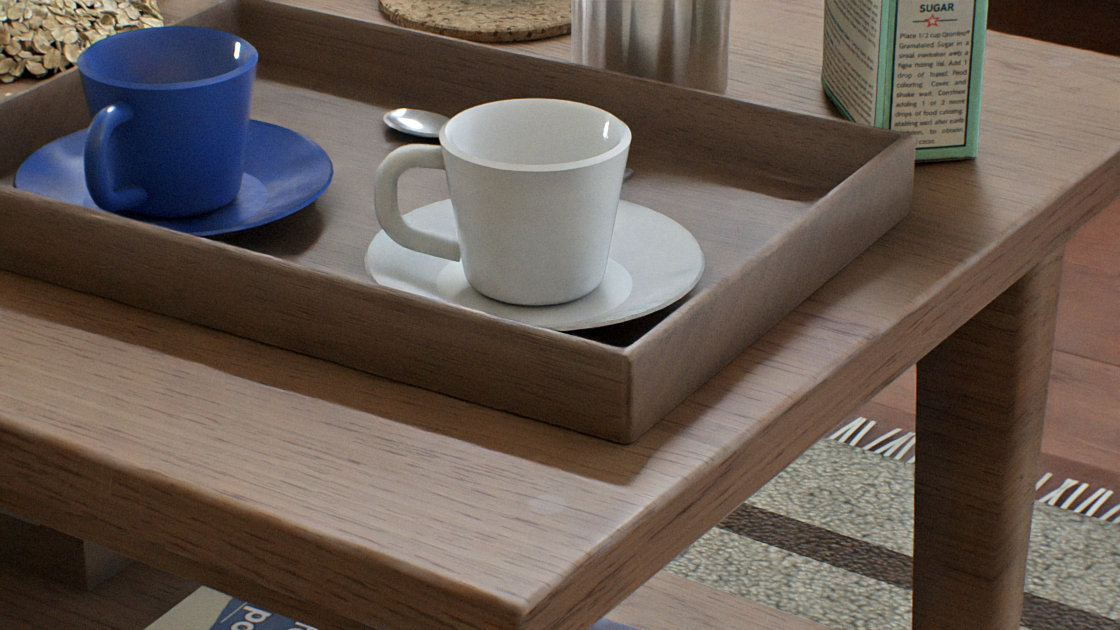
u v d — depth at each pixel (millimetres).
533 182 844
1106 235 2019
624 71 1052
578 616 753
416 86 1059
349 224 947
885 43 989
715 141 996
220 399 835
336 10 1166
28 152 995
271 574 776
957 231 956
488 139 892
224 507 778
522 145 898
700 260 887
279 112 1045
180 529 792
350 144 1015
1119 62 1114
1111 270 1962
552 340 808
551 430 818
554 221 853
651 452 805
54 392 838
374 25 1060
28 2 1104
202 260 869
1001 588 1166
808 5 1176
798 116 975
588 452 805
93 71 917
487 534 761
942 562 1165
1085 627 1512
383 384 845
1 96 1070
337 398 836
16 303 896
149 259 881
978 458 1133
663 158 1005
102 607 1258
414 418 824
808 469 1677
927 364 1129
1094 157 1019
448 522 767
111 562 1279
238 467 795
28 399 834
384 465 797
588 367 804
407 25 1143
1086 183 1010
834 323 887
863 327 884
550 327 839
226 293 869
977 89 1001
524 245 858
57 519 899
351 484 786
